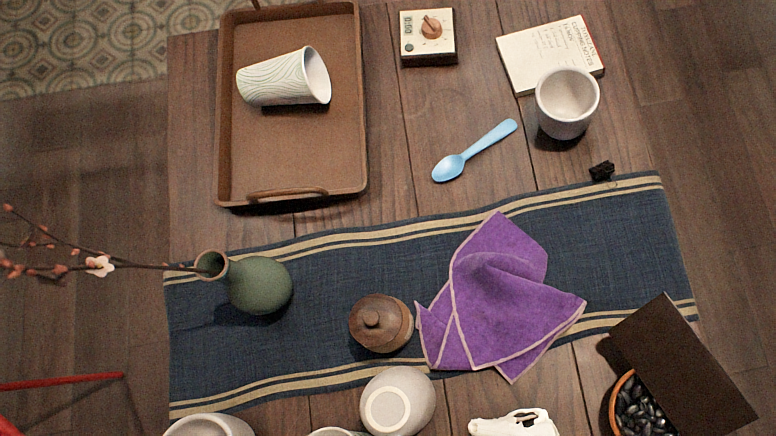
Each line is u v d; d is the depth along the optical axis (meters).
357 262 0.675
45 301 1.408
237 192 0.695
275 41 0.760
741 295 1.426
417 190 0.704
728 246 1.464
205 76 0.750
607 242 0.685
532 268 0.646
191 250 0.679
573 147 0.723
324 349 0.644
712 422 0.553
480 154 0.719
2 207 1.481
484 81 0.751
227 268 0.518
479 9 0.784
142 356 1.371
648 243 0.684
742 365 1.375
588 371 0.640
